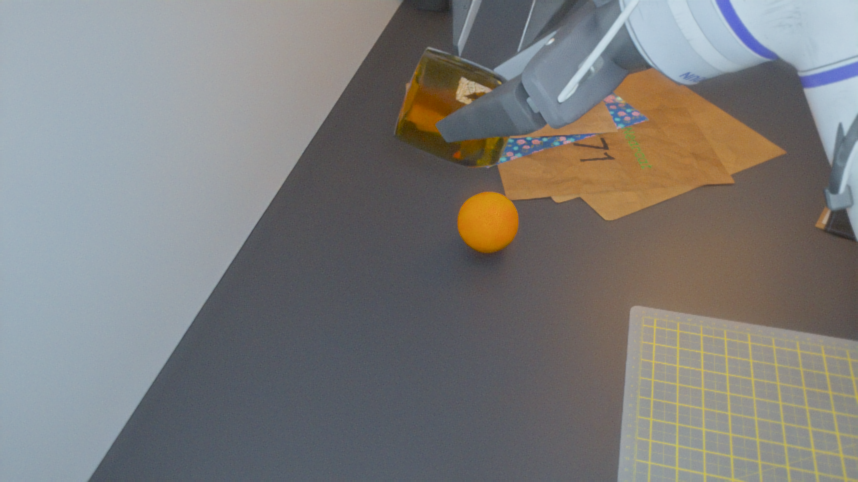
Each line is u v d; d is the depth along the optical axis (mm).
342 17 1202
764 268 917
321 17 1116
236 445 746
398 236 977
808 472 707
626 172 1064
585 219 994
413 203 1028
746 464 714
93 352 698
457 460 727
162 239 784
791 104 1196
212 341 849
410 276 921
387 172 1083
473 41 1382
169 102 759
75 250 651
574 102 448
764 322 852
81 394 689
